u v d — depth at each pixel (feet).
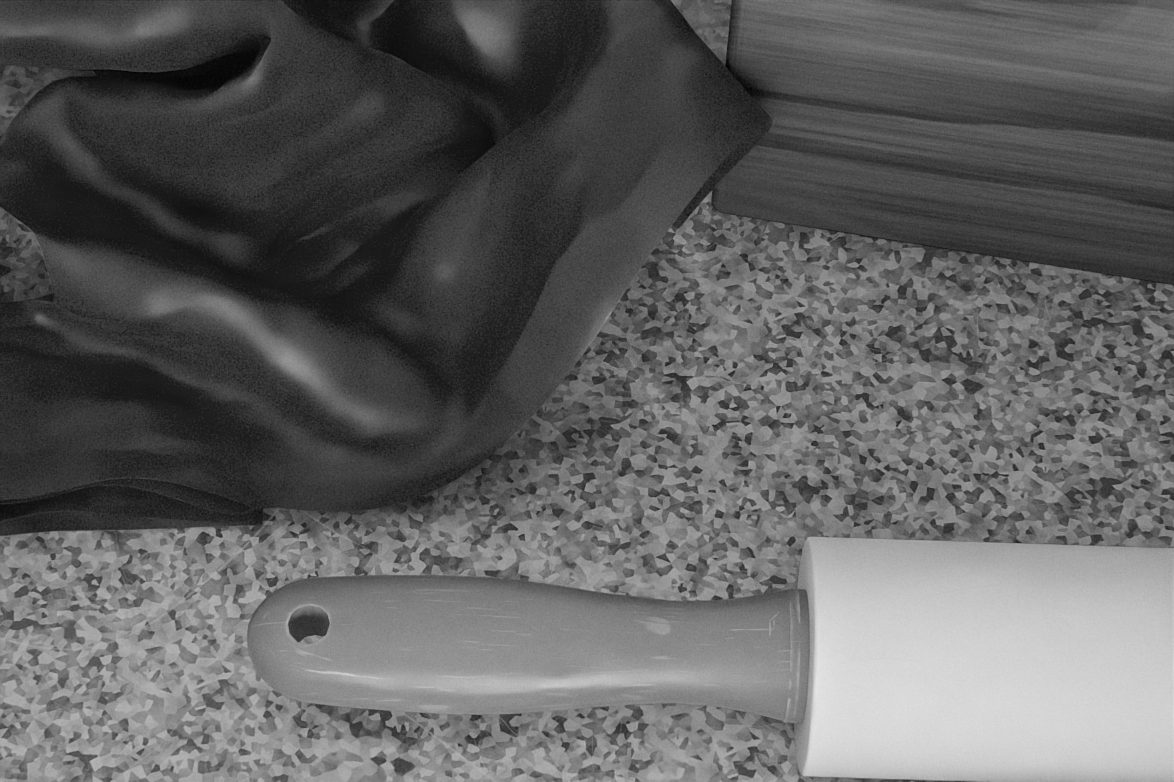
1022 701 1.974
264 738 2.104
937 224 2.338
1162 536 2.216
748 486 2.234
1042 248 2.339
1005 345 2.313
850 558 2.012
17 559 2.183
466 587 2.042
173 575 2.179
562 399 2.275
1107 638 1.976
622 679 2.023
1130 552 2.036
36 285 2.325
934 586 1.993
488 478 2.233
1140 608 1.986
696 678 2.024
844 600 1.984
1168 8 2.084
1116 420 2.275
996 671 1.972
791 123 2.267
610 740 2.109
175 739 2.102
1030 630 1.977
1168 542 2.214
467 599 2.034
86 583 2.173
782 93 2.239
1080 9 2.101
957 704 1.975
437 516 2.213
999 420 2.273
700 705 2.127
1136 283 2.350
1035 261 2.354
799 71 2.214
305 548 2.194
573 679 2.020
